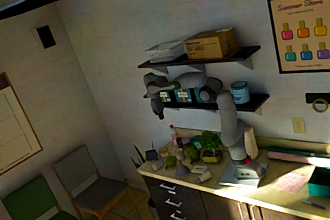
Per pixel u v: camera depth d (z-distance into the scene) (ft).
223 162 8.290
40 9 11.009
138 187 13.513
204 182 7.746
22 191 10.155
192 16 7.976
